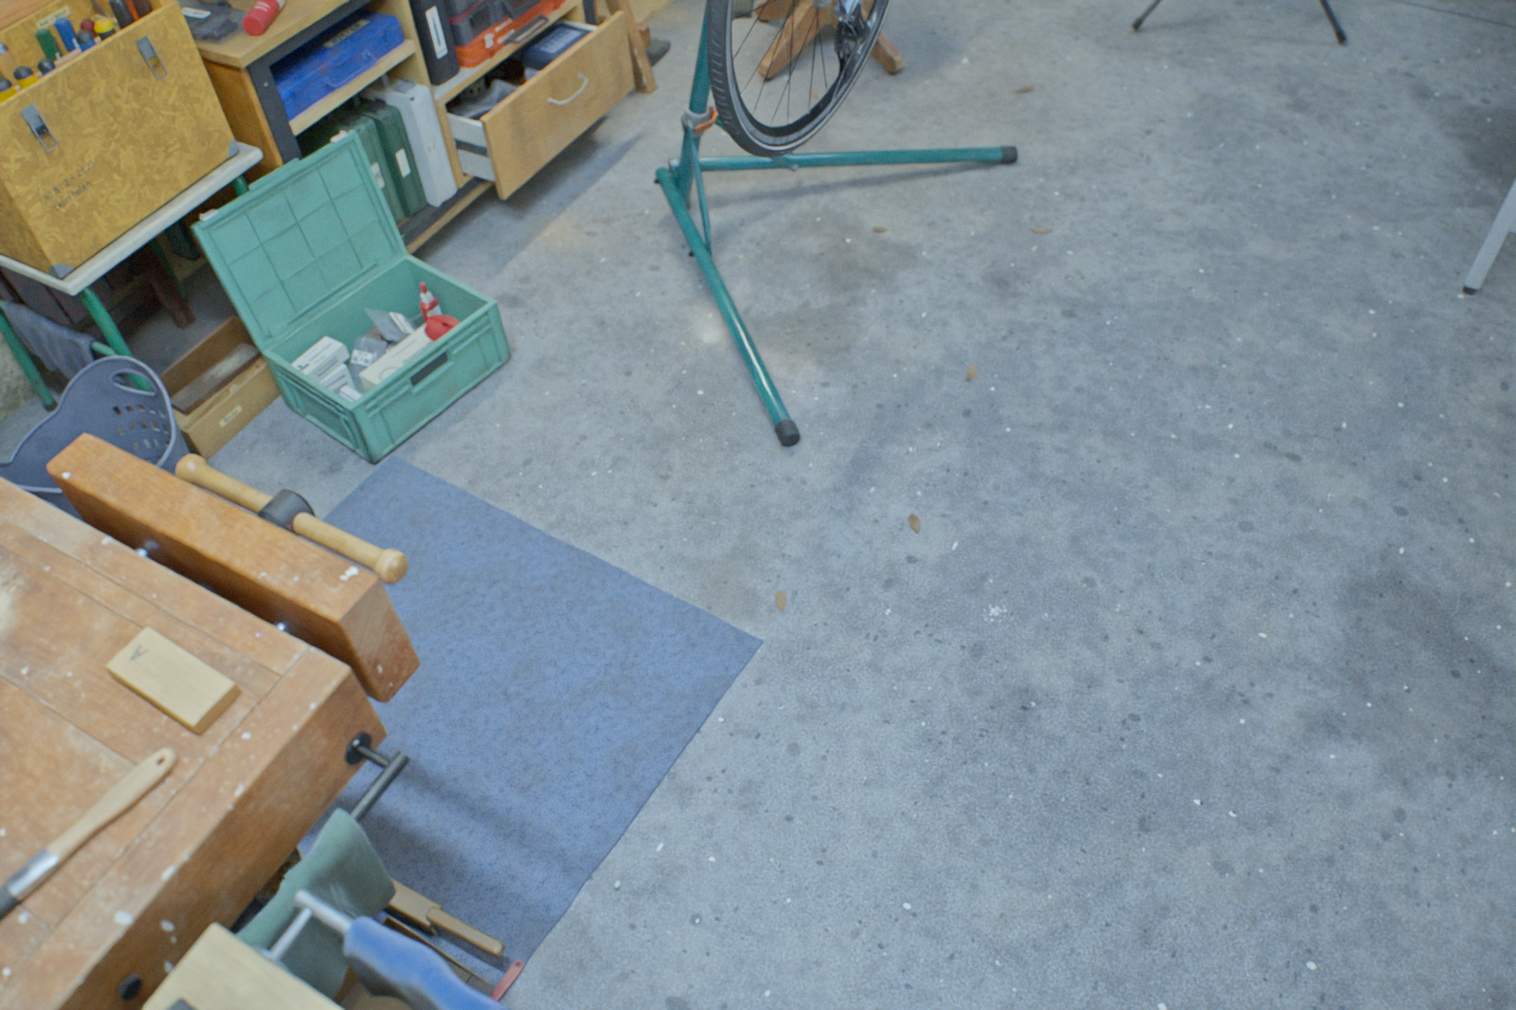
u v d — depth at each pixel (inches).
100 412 83.16
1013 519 86.21
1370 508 85.39
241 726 38.05
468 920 67.57
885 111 124.62
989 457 90.44
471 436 94.42
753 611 81.70
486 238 112.38
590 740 75.26
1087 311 101.44
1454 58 128.70
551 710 76.87
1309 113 121.62
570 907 68.04
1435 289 101.74
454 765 74.43
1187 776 71.83
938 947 65.56
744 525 86.94
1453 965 63.17
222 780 36.74
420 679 78.89
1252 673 76.51
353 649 42.30
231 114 86.95
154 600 41.72
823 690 77.20
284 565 42.58
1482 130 118.63
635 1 143.78
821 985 64.44
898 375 97.00
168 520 44.32
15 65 75.19
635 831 71.10
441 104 102.36
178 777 36.86
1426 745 72.33
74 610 41.56
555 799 72.57
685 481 90.13
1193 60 129.72
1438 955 63.60
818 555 84.76
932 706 76.03
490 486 90.67
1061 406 93.81
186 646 40.31
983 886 67.82
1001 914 66.65
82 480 45.97
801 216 112.45
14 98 68.56
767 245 109.60
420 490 90.50
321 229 93.13
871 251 108.32
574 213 114.46
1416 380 94.17
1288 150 117.05
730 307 99.08
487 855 70.24
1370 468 88.01
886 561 84.12
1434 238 106.64
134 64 74.97
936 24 137.31
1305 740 73.04
